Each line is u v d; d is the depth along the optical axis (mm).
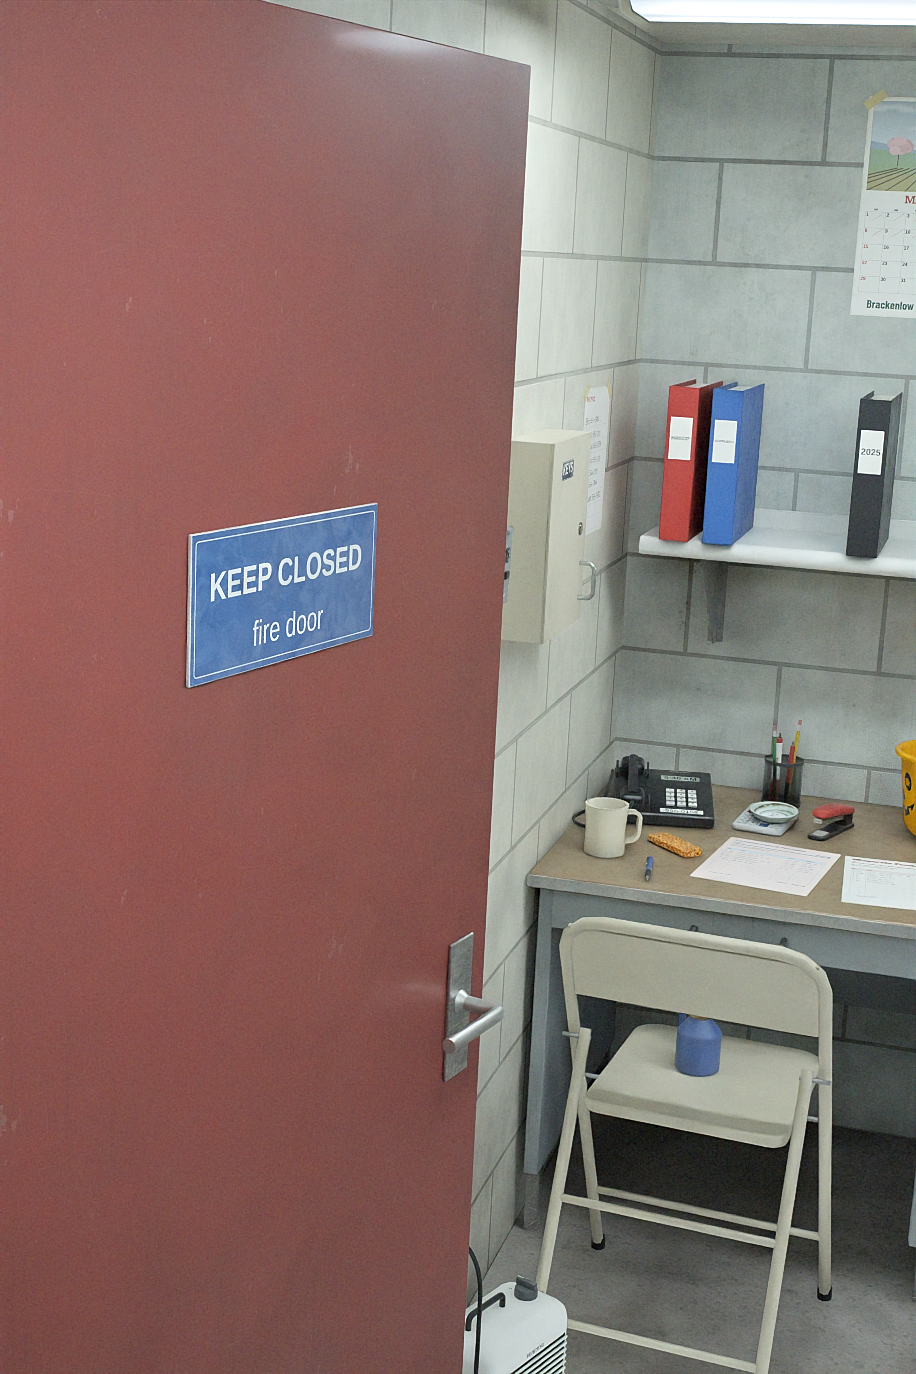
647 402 4003
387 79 1759
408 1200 2138
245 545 1660
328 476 1770
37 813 1474
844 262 3836
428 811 2043
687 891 3405
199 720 1646
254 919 1770
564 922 3492
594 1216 3579
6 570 1402
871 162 3782
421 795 2024
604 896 3436
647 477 4035
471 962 2179
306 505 1745
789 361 3905
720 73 3830
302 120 1650
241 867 1738
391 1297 2136
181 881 1657
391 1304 2139
